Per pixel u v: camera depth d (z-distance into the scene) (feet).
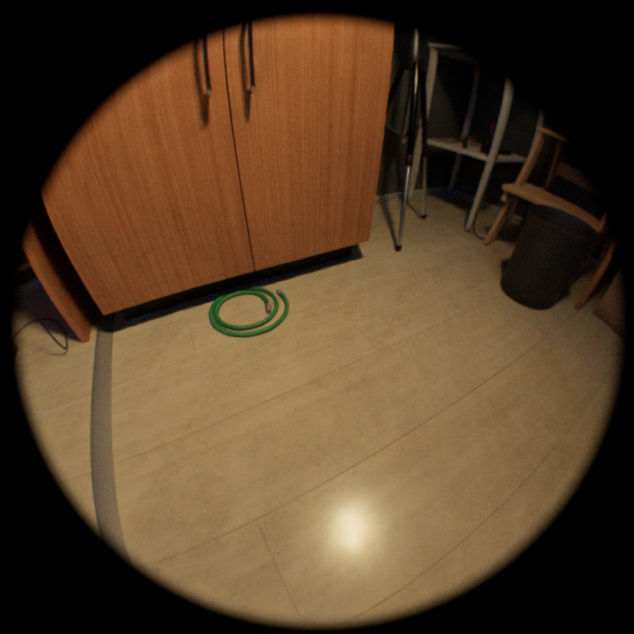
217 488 1.398
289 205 2.221
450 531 1.243
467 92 3.948
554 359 2.071
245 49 1.384
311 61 1.596
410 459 1.530
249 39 1.273
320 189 2.262
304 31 1.437
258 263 2.425
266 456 1.539
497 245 3.537
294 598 1.040
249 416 1.721
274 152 1.895
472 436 1.622
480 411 1.749
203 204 1.889
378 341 2.212
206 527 1.252
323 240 2.615
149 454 1.510
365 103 1.953
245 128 1.702
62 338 2.174
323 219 2.466
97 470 1.384
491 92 3.635
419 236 3.636
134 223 1.730
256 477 1.451
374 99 1.961
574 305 2.613
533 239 2.231
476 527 1.245
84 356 2.036
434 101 3.824
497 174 4.183
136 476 1.409
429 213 4.272
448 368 2.016
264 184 2.013
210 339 2.206
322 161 2.111
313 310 2.486
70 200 1.431
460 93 3.910
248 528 1.262
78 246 1.619
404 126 2.925
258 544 1.211
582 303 2.471
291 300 2.589
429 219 4.087
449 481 1.431
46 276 1.691
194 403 1.777
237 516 1.301
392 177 4.414
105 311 1.988
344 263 3.091
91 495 1.291
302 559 1.169
